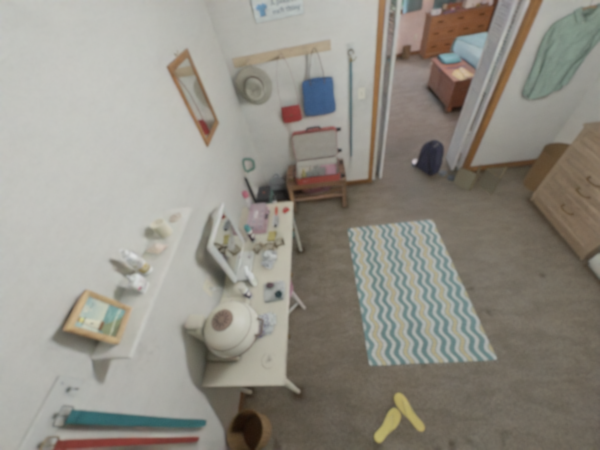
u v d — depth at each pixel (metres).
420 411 1.779
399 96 4.866
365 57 2.268
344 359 2.072
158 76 1.325
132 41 1.159
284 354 1.467
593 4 1.963
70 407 0.759
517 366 1.854
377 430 1.750
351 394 1.910
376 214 3.027
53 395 0.704
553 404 1.687
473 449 1.612
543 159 2.638
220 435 1.612
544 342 1.923
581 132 2.146
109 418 0.841
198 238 1.574
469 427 1.683
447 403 1.783
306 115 2.605
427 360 1.970
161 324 1.180
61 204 0.789
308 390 1.971
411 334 2.109
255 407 1.954
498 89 2.465
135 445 0.974
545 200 2.586
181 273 1.369
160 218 1.127
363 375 1.977
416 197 3.100
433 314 2.184
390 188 3.274
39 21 0.770
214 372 1.464
